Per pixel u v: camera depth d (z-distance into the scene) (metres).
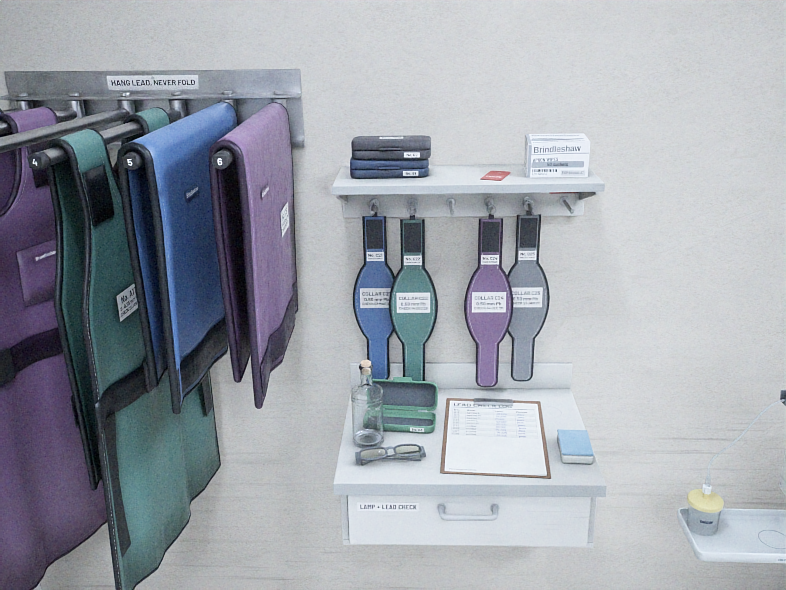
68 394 1.763
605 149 1.750
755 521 1.493
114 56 1.717
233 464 2.091
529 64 1.690
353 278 1.885
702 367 1.936
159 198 1.255
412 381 1.830
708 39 1.659
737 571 2.154
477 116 1.733
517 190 1.587
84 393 1.435
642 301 1.878
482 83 1.707
